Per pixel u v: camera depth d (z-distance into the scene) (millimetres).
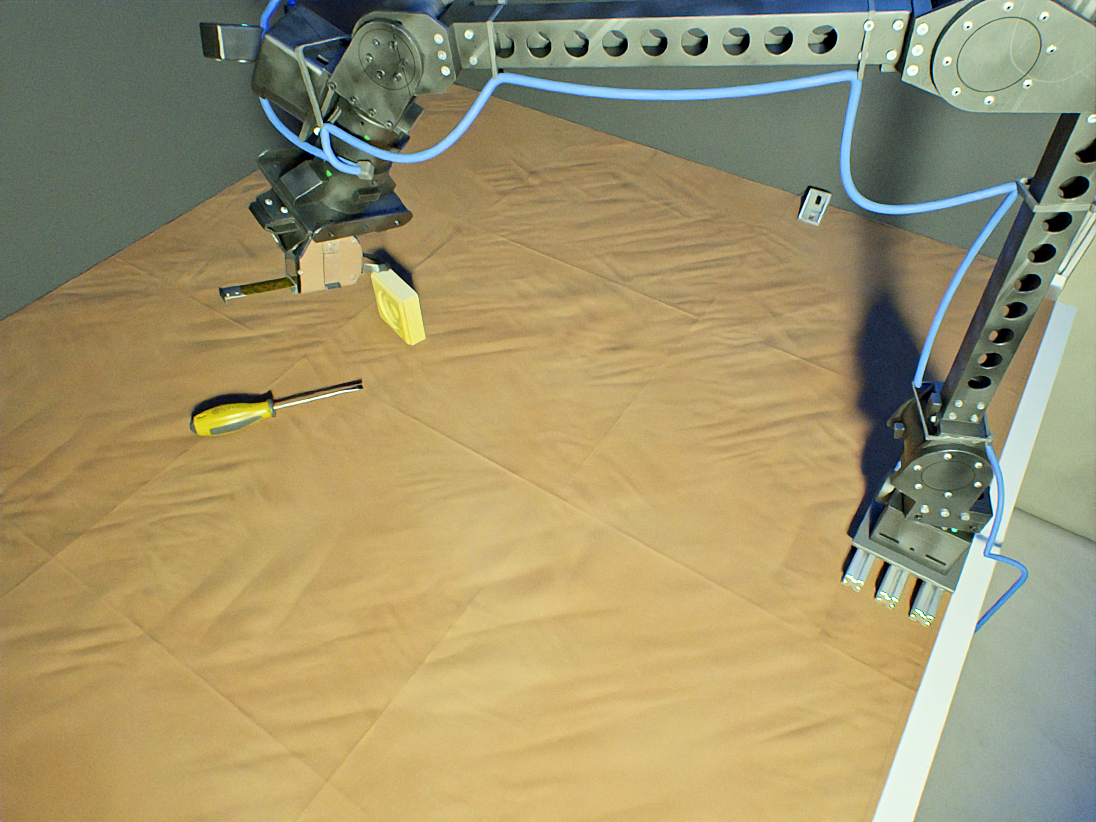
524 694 753
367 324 1114
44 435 976
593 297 1152
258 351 1077
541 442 965
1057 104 453
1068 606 1763
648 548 862
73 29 1039
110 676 767
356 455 953
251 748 720
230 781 701
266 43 559
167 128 1212
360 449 959
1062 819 1469
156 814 683
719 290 1161
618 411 999
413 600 821
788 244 1237
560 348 1078
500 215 1294
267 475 933
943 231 1226
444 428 981
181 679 765
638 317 1121
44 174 1086
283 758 714
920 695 754
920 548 802
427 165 1400
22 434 978
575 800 689
